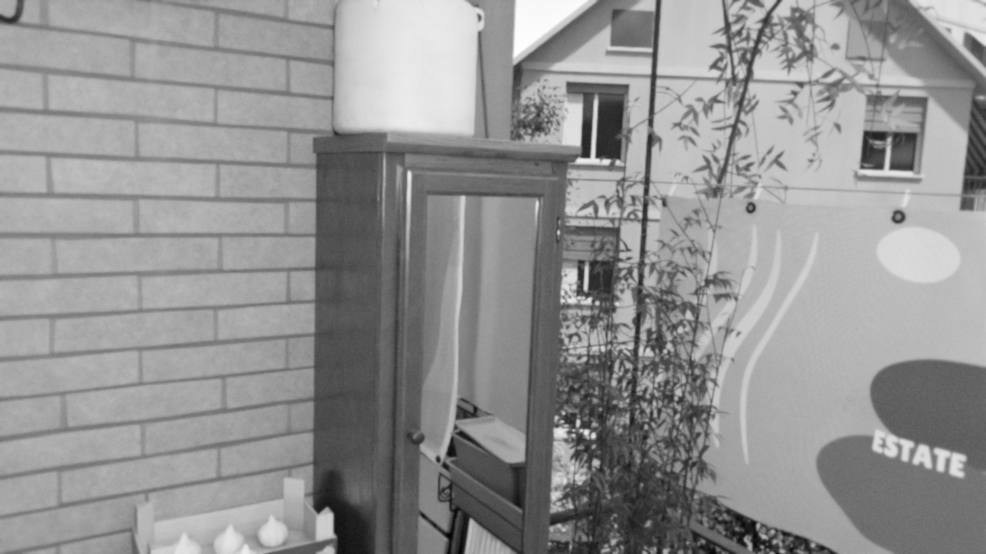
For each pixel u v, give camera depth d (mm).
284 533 1383
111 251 1268
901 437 1418
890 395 1439
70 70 1206
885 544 1442
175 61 1285
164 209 1305
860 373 1503
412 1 1181
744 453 1713
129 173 1268
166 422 1351
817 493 1601
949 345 1338
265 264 1410
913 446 1400
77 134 1221
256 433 1441
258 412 1438
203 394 1379
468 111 1273
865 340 1491
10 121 1170
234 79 1340
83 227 1241
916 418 1394
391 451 1253
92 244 1252
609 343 1968
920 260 1386
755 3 1845
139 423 1330
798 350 1586
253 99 1363
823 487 1589
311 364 1484
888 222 1432
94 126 1233
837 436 1555
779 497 1655
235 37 1333
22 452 1234
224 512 1392
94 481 1297
